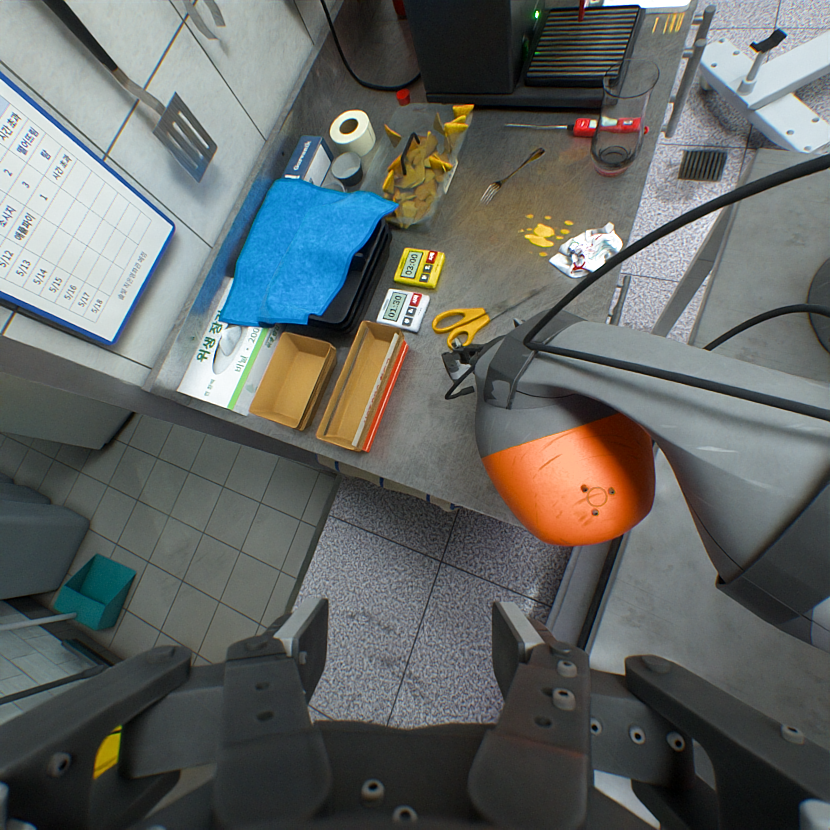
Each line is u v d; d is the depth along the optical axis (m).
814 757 0.062
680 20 0.764
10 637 1.587
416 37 0.732
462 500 0.628
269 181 0.842
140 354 0.718
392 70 0.925
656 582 0.539
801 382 0.219
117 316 0.645
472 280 0.726
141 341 0.713
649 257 1.582
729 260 0.627
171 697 0.085
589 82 0.724
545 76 0.750
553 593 1.357
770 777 0.060
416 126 0.860
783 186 0.636
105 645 1.724
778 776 0.059
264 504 1.713
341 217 0.735
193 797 0.054
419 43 0.740
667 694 0.079
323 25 0.889
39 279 0.543
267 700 0.065
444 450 0.656
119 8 0.562
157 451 1.930
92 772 0.069
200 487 1.816
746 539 0.200
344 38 0.924
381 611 1.480
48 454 2.103
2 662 1.450
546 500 0.298
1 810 0.052
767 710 0.478
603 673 0.097
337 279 0.742
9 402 1.576
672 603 0.528
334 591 1.542
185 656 0.091
